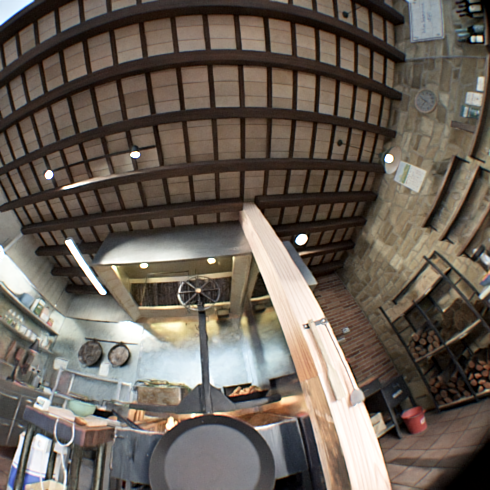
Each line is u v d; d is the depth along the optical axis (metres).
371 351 1.519
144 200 1.992
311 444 0.403
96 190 1.878
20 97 1.121
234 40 1.070
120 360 2.002
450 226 0.689
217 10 0.835
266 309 1.358
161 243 1.967
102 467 0.375
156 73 1.247
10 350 1.289
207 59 1.071
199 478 0.366
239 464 0.418
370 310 1.933
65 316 2.656
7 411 0.594
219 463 0.437
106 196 1.959
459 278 0.584
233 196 2.032
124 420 0.733
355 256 2.407
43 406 0.507
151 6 0.749
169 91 1.358
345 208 2.138
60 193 1.688
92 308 2.857
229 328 2.436
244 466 0.404
